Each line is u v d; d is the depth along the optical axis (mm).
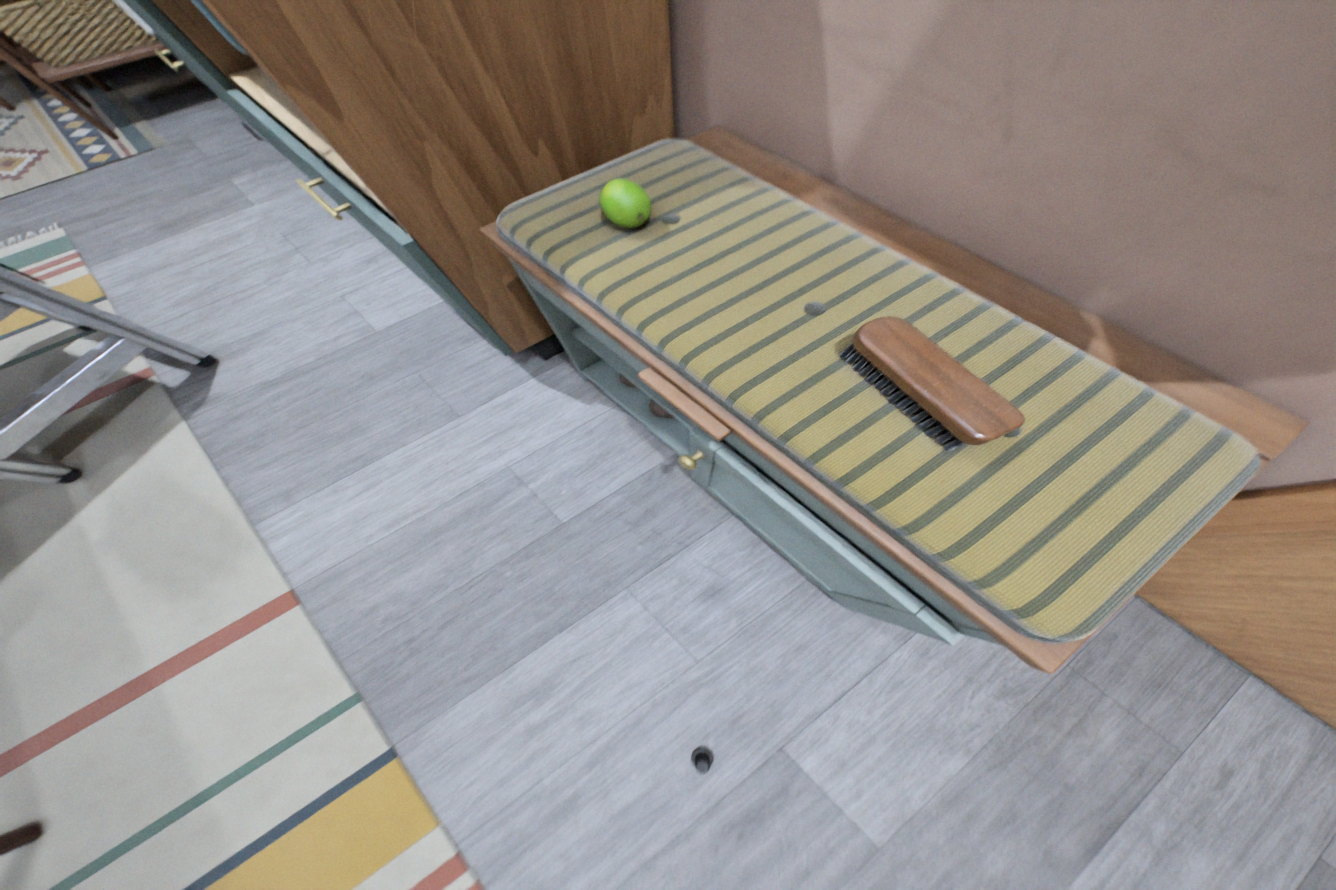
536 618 692
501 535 751
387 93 391
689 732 621
